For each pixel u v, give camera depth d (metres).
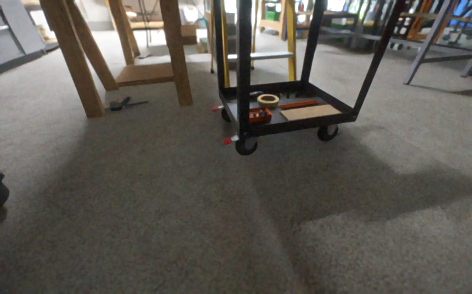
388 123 1.068
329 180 0.731
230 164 0.807
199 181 0.732
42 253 0.522
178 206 0.642
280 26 3.357
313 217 0.606
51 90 1.505
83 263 0.502
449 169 0.773
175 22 1.097
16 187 0.711
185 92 1.238
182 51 1.155
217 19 0.843
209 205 0.645
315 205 0.642
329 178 0.739
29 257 0.514
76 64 1.039
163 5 1.056
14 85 1.601
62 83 1.637
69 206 0.643
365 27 2.709
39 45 2.355
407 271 0.483
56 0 0.936
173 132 1.008
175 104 1.285
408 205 0.638
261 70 1.907
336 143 0.921
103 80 1.417
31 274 0.481
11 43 1.986
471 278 0.466
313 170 0.775
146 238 0.554
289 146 0.905
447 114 1.146
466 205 0.637
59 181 0.734
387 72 1.831
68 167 0.797
